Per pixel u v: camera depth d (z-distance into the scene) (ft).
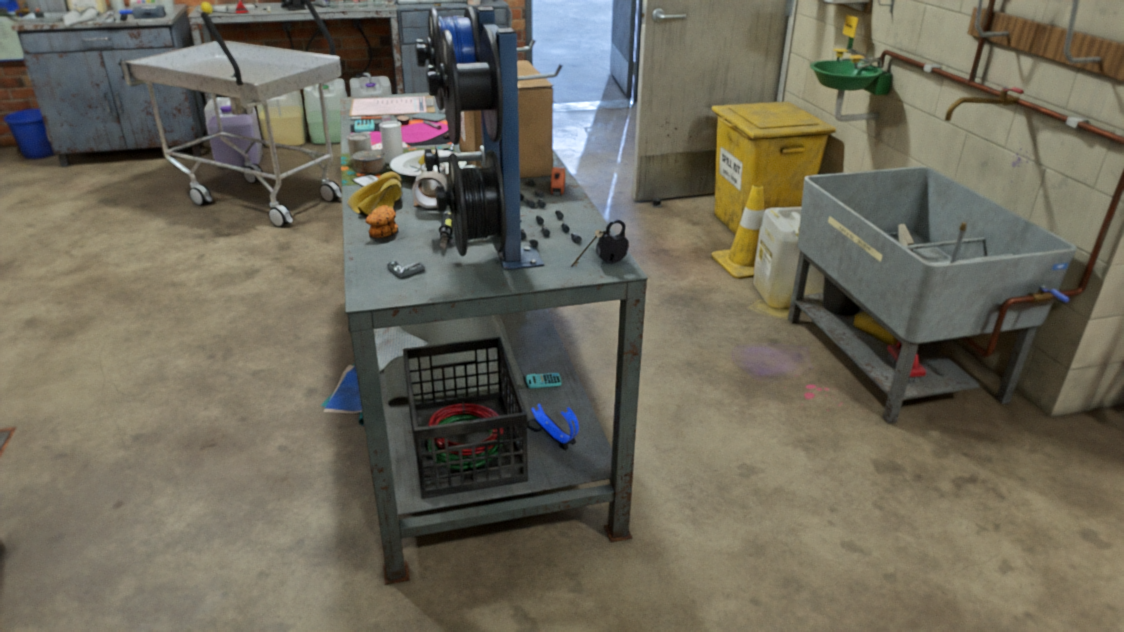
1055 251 8.274
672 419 9.100
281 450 8.544
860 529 7.643
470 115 7.639
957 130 10.146
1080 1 8.188
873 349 9.764
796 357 10.251
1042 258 8.249
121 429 8.811
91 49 15.029
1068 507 7.926
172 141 16.218
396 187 7.193
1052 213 8.854
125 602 6.788
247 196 14.749
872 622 6.712
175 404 9.222
